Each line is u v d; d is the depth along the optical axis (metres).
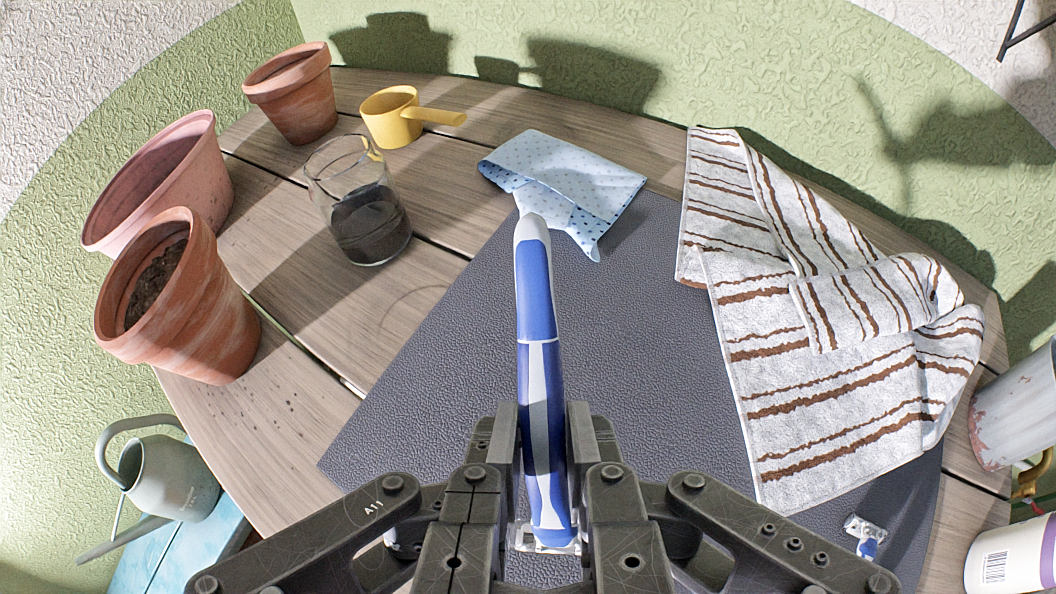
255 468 0.216
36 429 0.265
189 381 0.256
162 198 0.263
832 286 0.234
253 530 0.874
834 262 0.255
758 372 0.227
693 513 0.067
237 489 0.206
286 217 0.360
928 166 0.240
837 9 0.205
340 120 0.465
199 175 0.304
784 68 0.283
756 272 0.252
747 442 0.204
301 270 0.316
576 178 0.339
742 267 0.256
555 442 0.110
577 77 0.427
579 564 0.178
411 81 0.508
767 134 0.349
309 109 0.399
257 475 0.213
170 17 0.332
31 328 0.262
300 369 0.260
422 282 0.298
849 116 0.273
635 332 0.257
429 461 0.217
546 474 0.111
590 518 0.068
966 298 0.240
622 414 0.227
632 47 0.360
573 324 0.264
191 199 0.302
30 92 0.162
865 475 0.174
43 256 0.271
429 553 0.053
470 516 0.069
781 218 0.300
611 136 0.389
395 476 0.079
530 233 0.115
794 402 0.212
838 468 0.182
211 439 0.227
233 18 0.437
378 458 0.219
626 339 0.255
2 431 0.183
